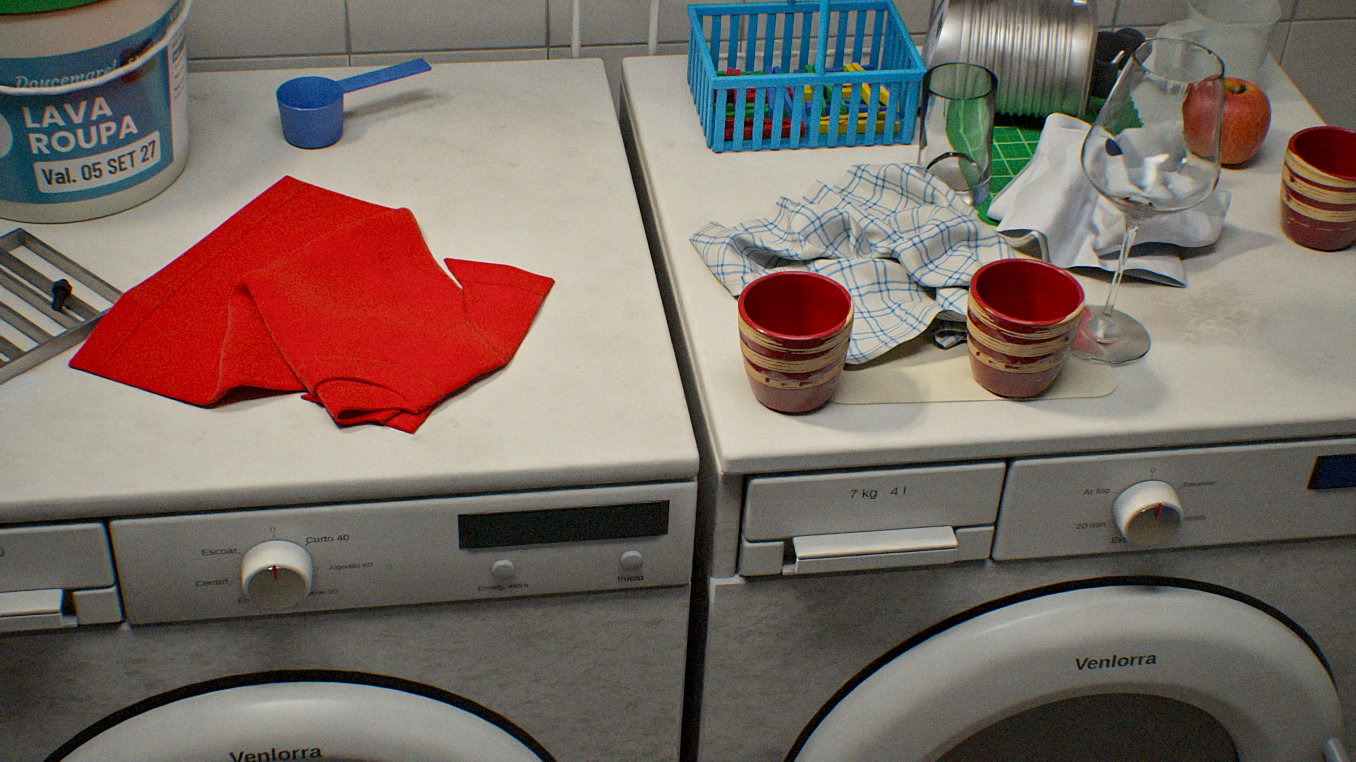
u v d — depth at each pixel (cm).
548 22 177.3
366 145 161.0
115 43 142.4
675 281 149.3
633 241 151.6
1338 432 139.1
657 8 171.9
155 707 141.2
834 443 133.5
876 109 161.6
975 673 144.3
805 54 171.6
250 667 138.8
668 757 151.4
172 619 134.3
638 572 137.8
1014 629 143.9
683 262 149.6
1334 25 189.6
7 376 134.9
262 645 137.6
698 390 141.4
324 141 159.9
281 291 139.7
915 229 150.4
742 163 161.1
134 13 142.3
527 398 135.9
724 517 136.8
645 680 145.6
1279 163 164.4
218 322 140.7
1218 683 148.3
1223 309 147.5
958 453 135.0
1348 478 141.9
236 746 137.1
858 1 169.0
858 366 140.0
